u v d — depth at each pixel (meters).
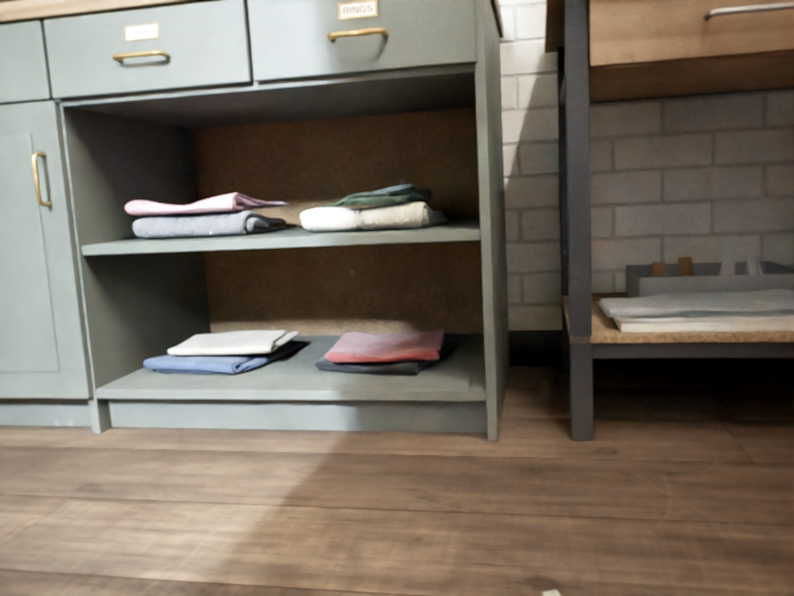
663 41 1.195
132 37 1.356
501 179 1.705
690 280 1.519
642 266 1.781
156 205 1.528
